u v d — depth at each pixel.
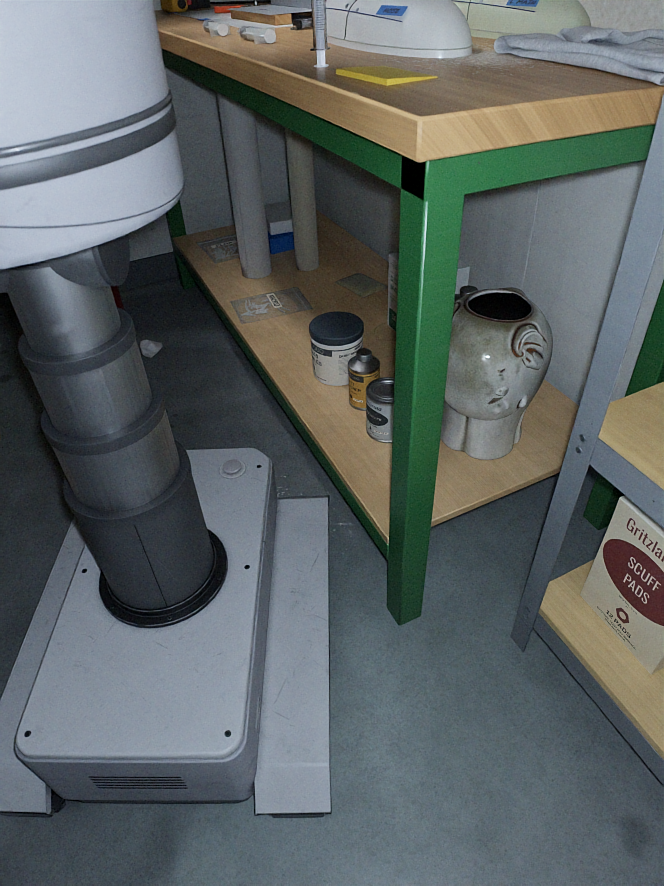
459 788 0.877
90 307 0.578
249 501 1.015
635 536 0.803
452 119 0.509
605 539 0.865
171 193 0.508
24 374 1.777
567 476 0.781
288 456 1.455
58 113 0.392
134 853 0.822
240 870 0.804
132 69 0.427
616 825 0.825
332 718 0.967
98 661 0.796
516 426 1.106
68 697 0.758
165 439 0.715
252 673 0.792
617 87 0.586
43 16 0.358
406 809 0.858
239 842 0.831
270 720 0.836
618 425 0.704
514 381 0.970
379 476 1.108
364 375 1.199
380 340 1.467
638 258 0.573
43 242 0.432
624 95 0.573
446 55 0.746
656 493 0.653
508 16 0.862
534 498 1.321
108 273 0.546
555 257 1.227
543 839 0.818
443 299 0.668
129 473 0.685
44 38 0.365
